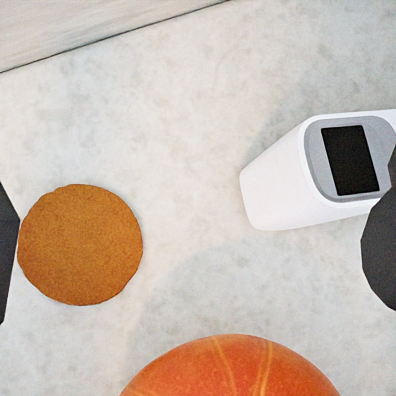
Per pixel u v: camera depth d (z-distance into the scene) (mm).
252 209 364
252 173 363
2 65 387
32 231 366
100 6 371
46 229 366
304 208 342
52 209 369
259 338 316
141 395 299
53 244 365
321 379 308
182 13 407
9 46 373
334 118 347
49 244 365
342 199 338
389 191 84
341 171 342
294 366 304
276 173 350
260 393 292
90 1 364
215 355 302
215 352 304
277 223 357
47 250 364
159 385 298
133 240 368
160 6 392
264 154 359
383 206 84
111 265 365
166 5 394
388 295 83
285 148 346
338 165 343
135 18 394
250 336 316
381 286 83
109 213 370
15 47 376
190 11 408
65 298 359
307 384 300
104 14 379
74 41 392
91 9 371
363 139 350
